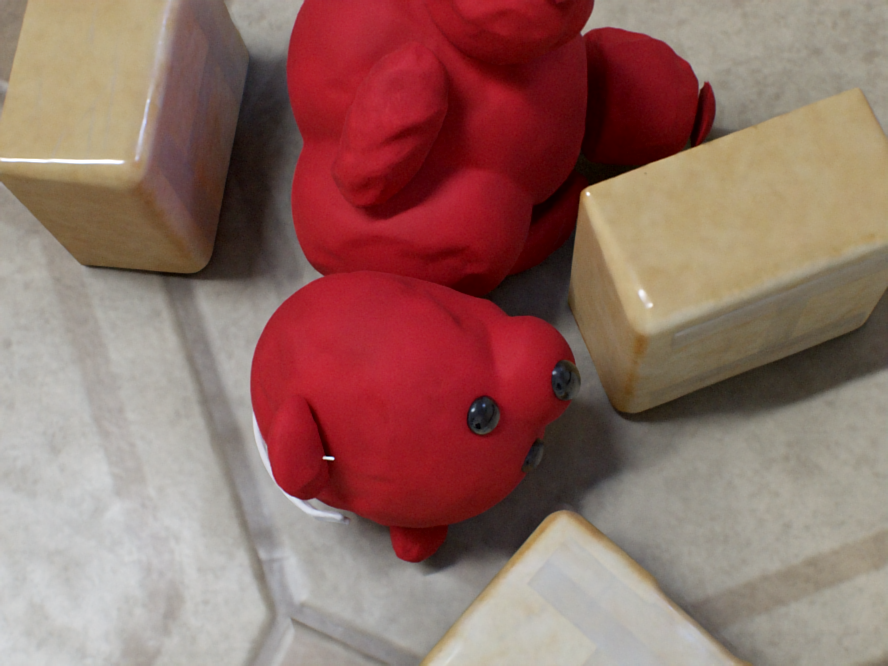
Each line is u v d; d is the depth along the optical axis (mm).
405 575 414
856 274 370
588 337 421
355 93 367
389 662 407
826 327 407
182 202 403
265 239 446
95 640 412
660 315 352
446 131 367
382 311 350
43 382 435
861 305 399
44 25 382
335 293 357
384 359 345
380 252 377
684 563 412
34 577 418
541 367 358
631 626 366
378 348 346
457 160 373
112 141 370
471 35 346
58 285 444
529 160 381
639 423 424
